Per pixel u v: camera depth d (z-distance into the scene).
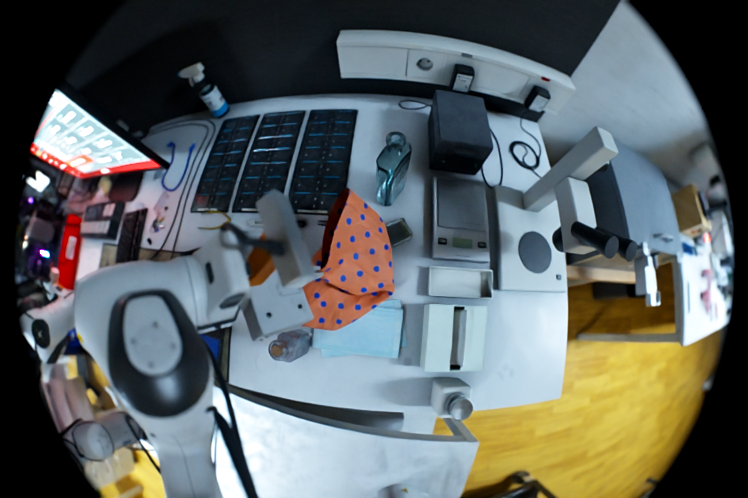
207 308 0.206
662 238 0.412
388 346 0.470
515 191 0.526
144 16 0.216
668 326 1.116
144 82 0.428
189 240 0.530
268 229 0.210
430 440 0.557
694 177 0.427
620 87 0.343
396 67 0.466
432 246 0.504
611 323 1.164
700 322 0.400
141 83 0.427
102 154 0.363
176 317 0.146
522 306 0.490
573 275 0.683
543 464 0.980
